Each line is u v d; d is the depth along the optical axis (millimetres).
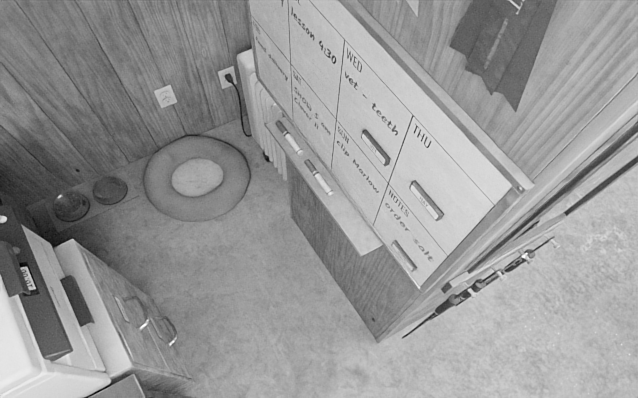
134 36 1605
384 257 1213
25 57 1465
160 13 1581
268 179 2158
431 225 840
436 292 1089
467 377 1799
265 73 1242
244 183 2047
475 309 1921
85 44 1535
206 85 1991
